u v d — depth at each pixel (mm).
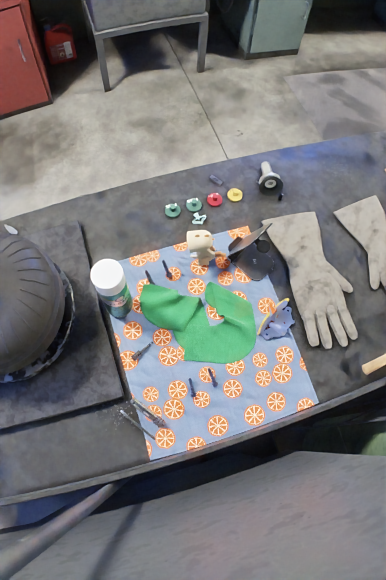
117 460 804
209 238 862
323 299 920
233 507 493
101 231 989
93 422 831
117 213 1008
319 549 250
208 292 936
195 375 872
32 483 778
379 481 360
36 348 735
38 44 2084
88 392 829
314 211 1026
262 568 251
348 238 1001
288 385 868
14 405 812
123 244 978
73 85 2320
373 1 2752
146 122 2208
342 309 915
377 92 2378
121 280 748
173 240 985
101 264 754
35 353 748
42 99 2180
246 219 1011
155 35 2517
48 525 342
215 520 450
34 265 743
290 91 2341
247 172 1062
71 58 2388
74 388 831
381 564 188
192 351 886
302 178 1062
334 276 946
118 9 1797
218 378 871
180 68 2386
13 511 1488
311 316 906
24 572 390
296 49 2437
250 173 1062
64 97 2281
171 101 2273
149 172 2082
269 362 885
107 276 745
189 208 1010
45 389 827
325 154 1096
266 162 1047
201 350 887
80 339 868
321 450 1279
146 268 956
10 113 2201
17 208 1994
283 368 881
